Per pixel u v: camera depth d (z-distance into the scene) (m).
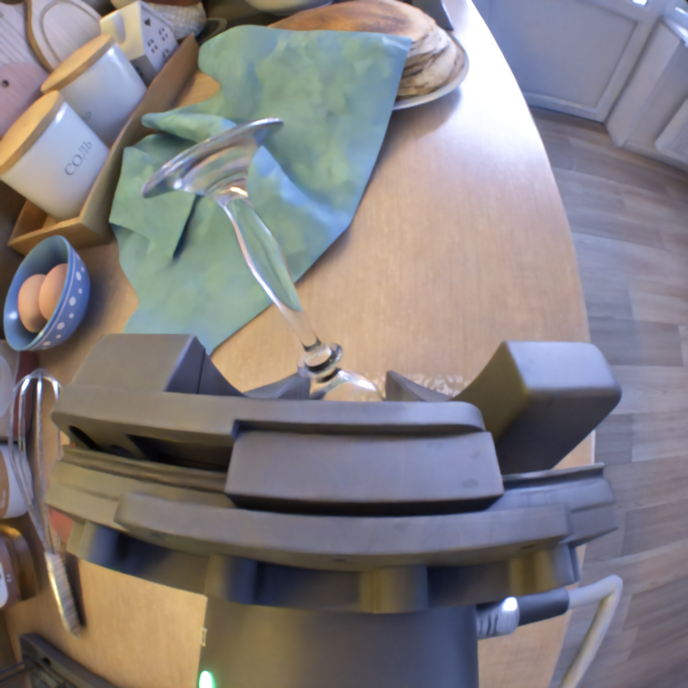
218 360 0.230
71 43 0.221
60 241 0.225
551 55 1.000
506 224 0.227
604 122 1.253
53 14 0.174
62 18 0.189
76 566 0.204
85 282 0.235
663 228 1.082
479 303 0.215
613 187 1.166
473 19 0.314
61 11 0.182
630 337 1.007
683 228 1.064
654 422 0.914
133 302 0.254
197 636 0.181
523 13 0.835
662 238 1.072
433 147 0.253
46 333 0.202
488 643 0.157
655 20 0.538
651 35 0.626
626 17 0.621
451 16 0.319
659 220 1.094
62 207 0.243
